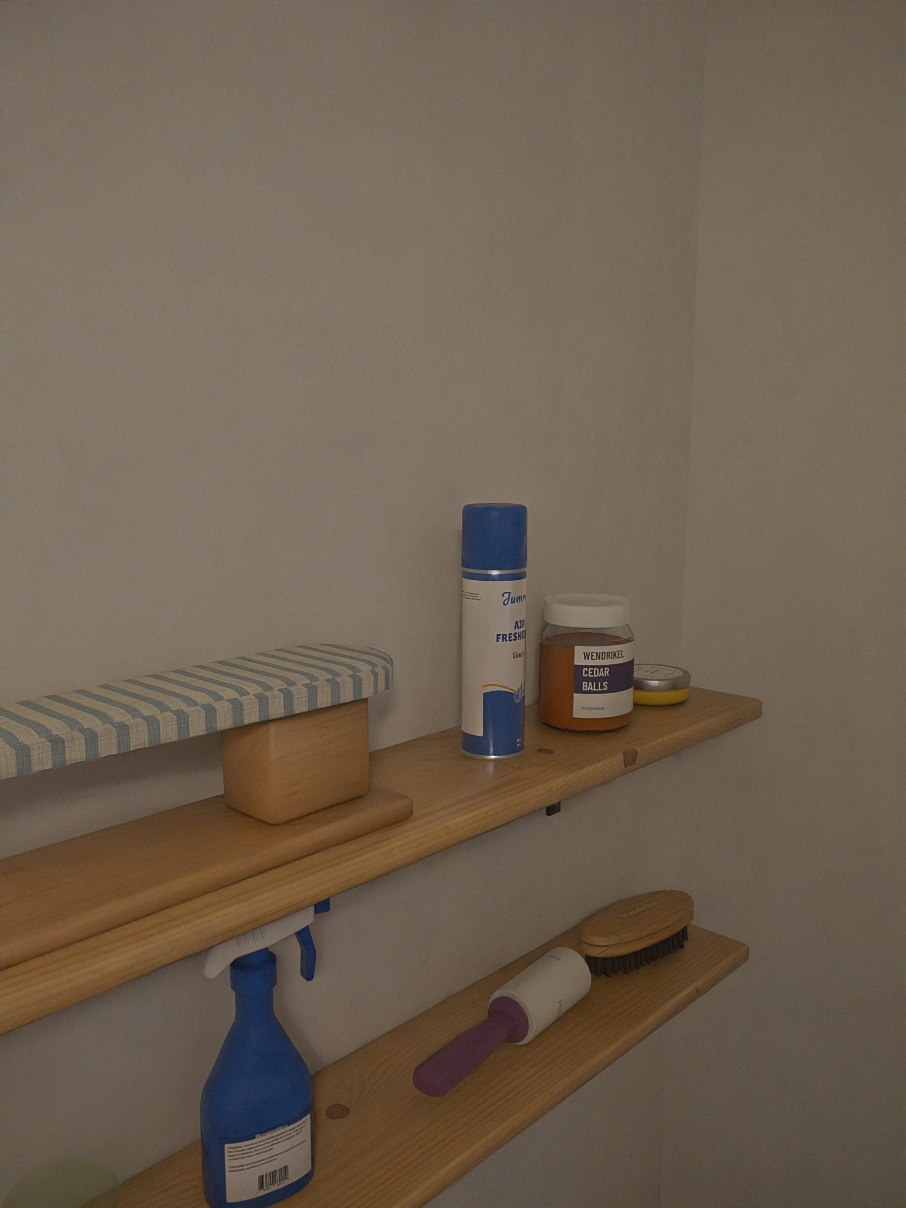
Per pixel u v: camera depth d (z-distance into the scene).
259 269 0.786
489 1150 0.839
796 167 1.133
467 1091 0.894
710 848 1.309
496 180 0.962
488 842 1.067
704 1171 1.374
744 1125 1.324
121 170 0.698
